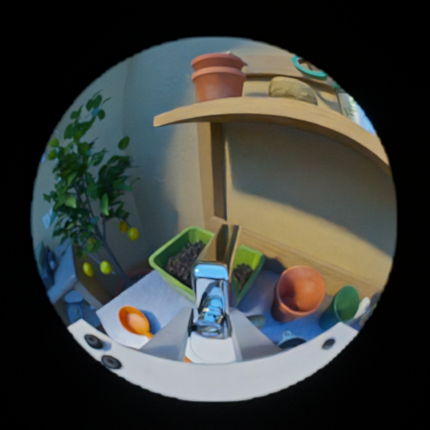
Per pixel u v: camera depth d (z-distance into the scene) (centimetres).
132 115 56.4
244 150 34.1
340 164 19.9
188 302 30.7
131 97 49.8
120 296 29.7
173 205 66.0
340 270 22.5
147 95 42.7
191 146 43.8
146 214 93.9
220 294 9.3
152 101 43.1
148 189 76.0
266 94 22.1
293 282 27.0
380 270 14.4
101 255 85.7
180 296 32.0
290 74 12.9
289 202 33.0
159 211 78.3
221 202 44.4
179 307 29.4
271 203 36.4
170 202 66.6
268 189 35.2
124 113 61.0
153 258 31.2
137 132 59.9
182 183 55.1
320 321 19.8
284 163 29.4
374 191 14.5
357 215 20.7
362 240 20.8
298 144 24.9
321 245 31.0
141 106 48.7
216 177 38.9
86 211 40.3
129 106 54.6
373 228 17.1
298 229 34.2
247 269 34.4
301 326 21.4
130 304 28.3
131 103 52.3
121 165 43.3
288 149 27.0
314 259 27.1
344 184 21.1
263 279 35.0
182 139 44.6
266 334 22.2
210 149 33.8
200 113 14.4
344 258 26.5
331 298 24.7
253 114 11.7
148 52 21.3
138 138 61.5
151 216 89.2
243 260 34.6
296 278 26.5
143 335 19.8
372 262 18.0
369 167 13.5
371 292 13.3
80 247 40.3
